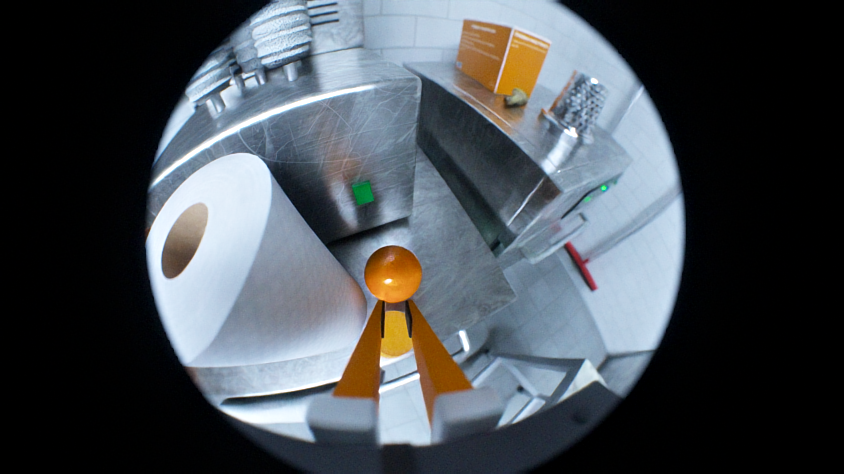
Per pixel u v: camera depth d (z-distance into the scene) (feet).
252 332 0.182
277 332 0.235
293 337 0.285
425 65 1.351
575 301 3.693
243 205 0.212
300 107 0.386
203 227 0.252
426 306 0.870
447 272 0.964
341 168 0.613
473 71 1.161
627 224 2.357
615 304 2.789
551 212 0.789
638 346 2.046
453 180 1.388
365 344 0.260
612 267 2.831
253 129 0.360
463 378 0.187
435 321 0.835
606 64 1.535
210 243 0.177
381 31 1.131
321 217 0.771
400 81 0.445
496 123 0.812
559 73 2.002
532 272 4.078
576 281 3.877
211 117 0.381
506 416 2.448
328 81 0.431
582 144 0.768
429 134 1.474
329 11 0.548
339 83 0.416
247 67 0.384
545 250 1.274
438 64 1.410
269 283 0.205
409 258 0.749
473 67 1.140
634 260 2.294
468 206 1.315
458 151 1.189
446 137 1.258
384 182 0.763
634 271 2.306
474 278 0.954
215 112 0.402
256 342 0.195
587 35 1.311
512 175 0.835
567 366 1.212
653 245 1.852
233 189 0.227
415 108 0.532
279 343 0.251
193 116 0.444
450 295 0.903
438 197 1.218
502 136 0.797
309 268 0.320
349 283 0.615
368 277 0.723
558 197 0.637
